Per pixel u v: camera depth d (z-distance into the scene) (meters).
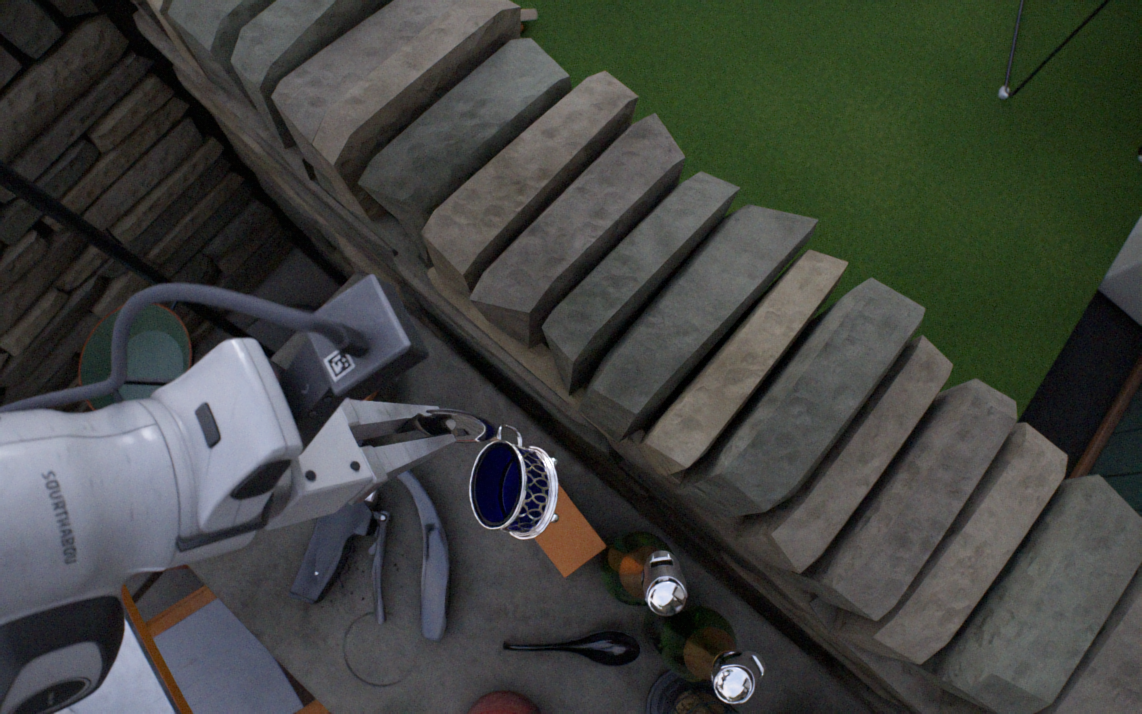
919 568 0.574
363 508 0.829
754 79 1.872
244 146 1.181
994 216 1.780
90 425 0.286
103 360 1.073
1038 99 1.883
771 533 0.615
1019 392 1.658
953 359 1.678
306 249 1.819
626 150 0.676
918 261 1.743
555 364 0.784
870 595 0.572
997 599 0.585
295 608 0.835
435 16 0.738
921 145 1.831
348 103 0.656
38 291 1.153
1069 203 1.797
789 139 1.825
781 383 0.611
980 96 1.879
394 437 0.890
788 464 0.585
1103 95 1.893
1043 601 0.547
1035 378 1.668
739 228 0.671
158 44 0.900
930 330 1.696
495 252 0.671
